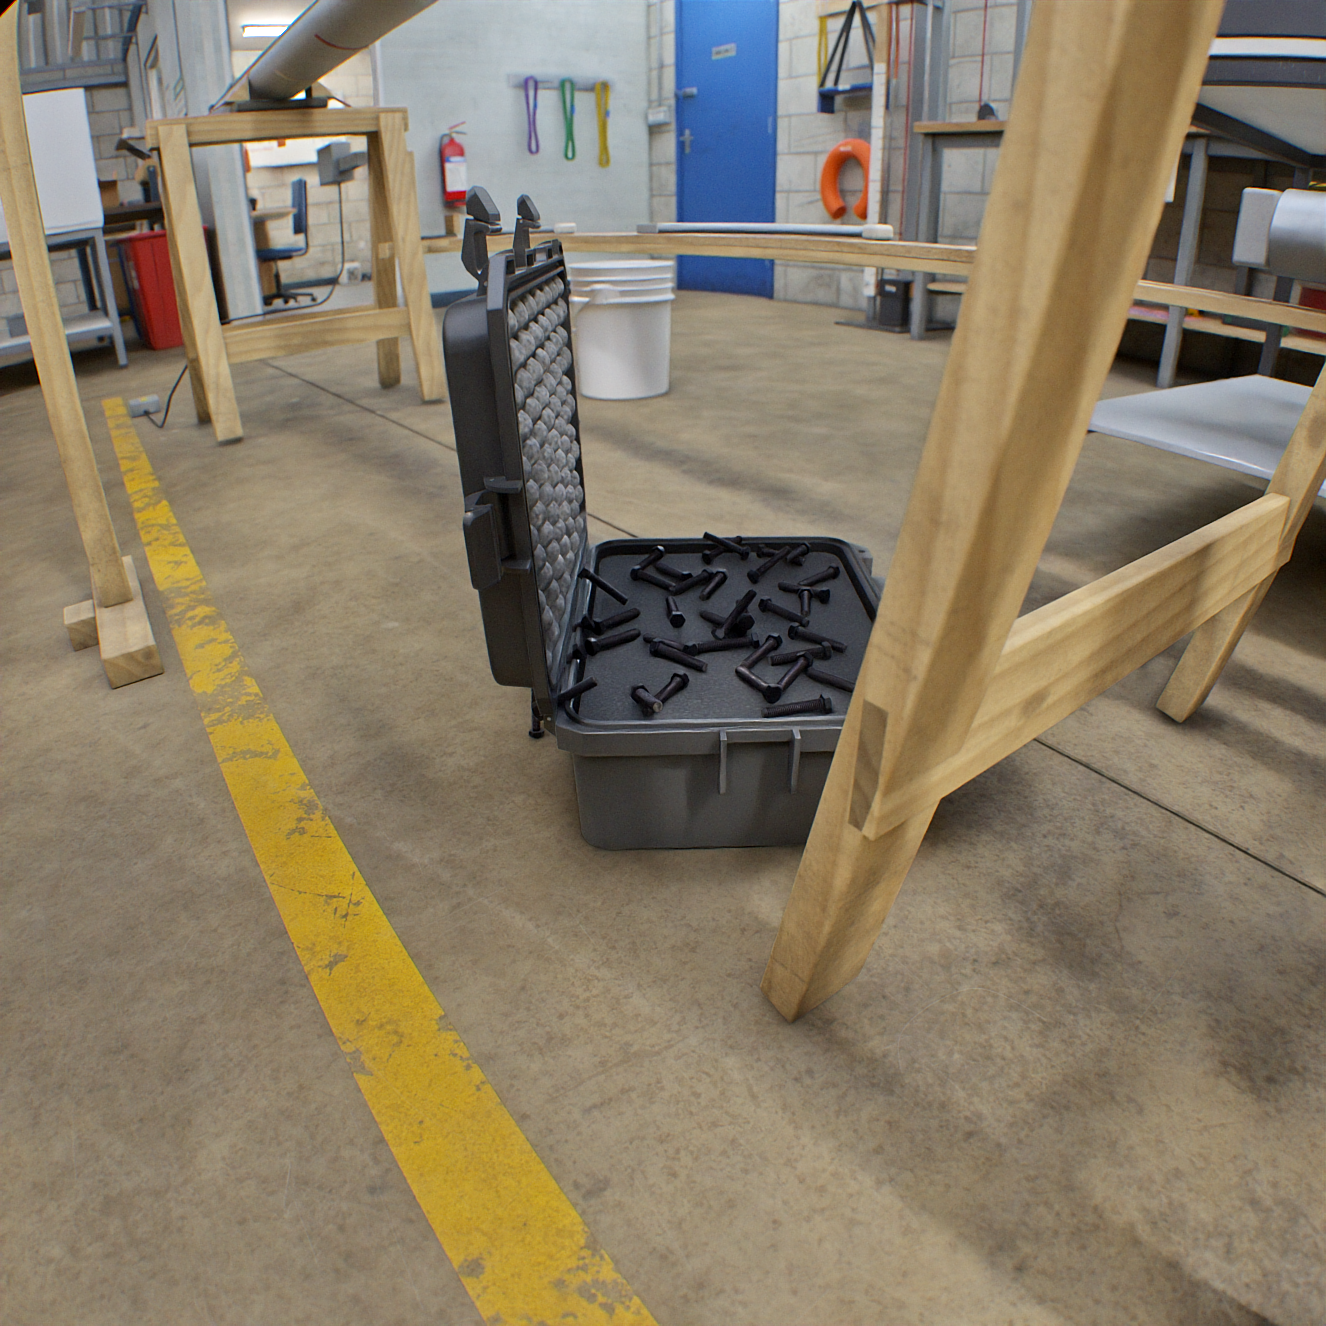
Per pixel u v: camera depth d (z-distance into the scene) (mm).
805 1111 503
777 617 838
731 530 1406
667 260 5768
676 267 5694
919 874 690
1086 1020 551
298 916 649
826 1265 416
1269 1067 501
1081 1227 423
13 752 846
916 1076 522
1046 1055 529
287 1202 441
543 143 5067
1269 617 1118
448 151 4608
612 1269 416
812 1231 434
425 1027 559
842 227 1235
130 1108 485
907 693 377
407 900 669
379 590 1213
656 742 649
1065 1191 443
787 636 802
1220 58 822
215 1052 531
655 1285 409
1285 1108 472
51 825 738
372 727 894
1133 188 259
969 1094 507
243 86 1857
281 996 578
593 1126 496
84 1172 441
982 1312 387
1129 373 2997
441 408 2331
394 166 2141
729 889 681
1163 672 980
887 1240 427
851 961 551
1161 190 270
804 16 4126
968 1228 429
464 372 523
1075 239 255
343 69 7560
